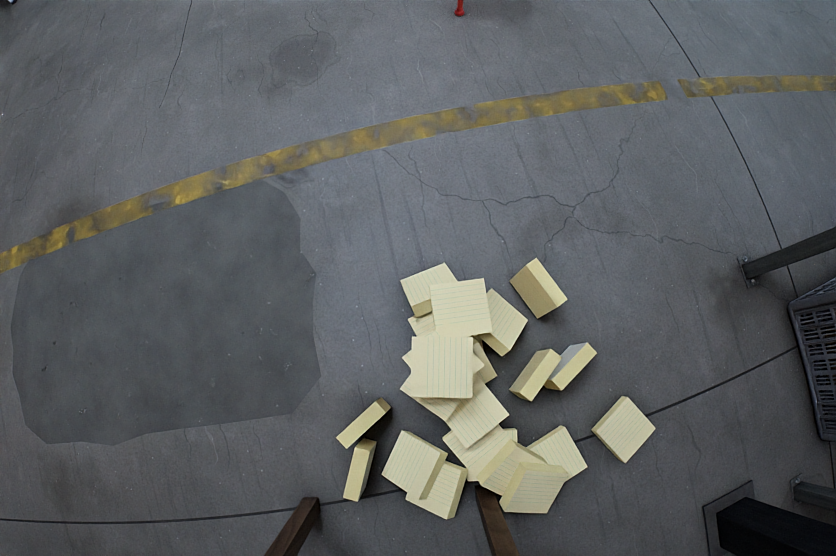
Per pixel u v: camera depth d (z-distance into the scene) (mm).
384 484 778
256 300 870
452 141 953
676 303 854
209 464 786
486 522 609
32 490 753
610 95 985
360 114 975
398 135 958
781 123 976
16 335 854
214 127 980
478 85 992
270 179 938
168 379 829
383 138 956
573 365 730
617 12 1065
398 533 753
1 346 847
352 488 684
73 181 960
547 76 999
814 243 627
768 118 979
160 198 935
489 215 907
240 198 928
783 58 1046
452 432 748
